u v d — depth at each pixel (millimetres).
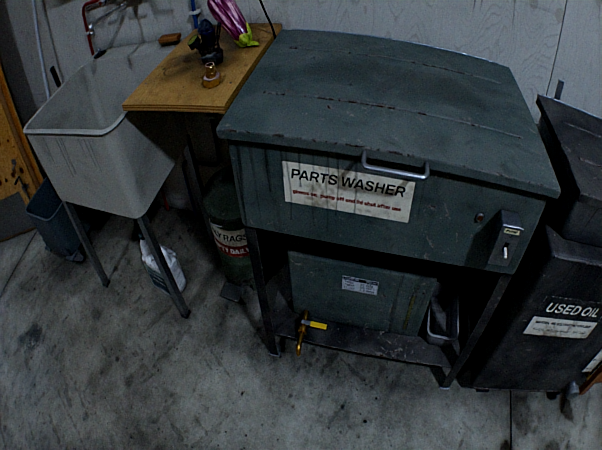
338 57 932
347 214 817
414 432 1161
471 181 667
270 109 777
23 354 1345
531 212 660
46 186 1654
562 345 889
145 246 1460
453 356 1174
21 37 1401
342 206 805
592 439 949
